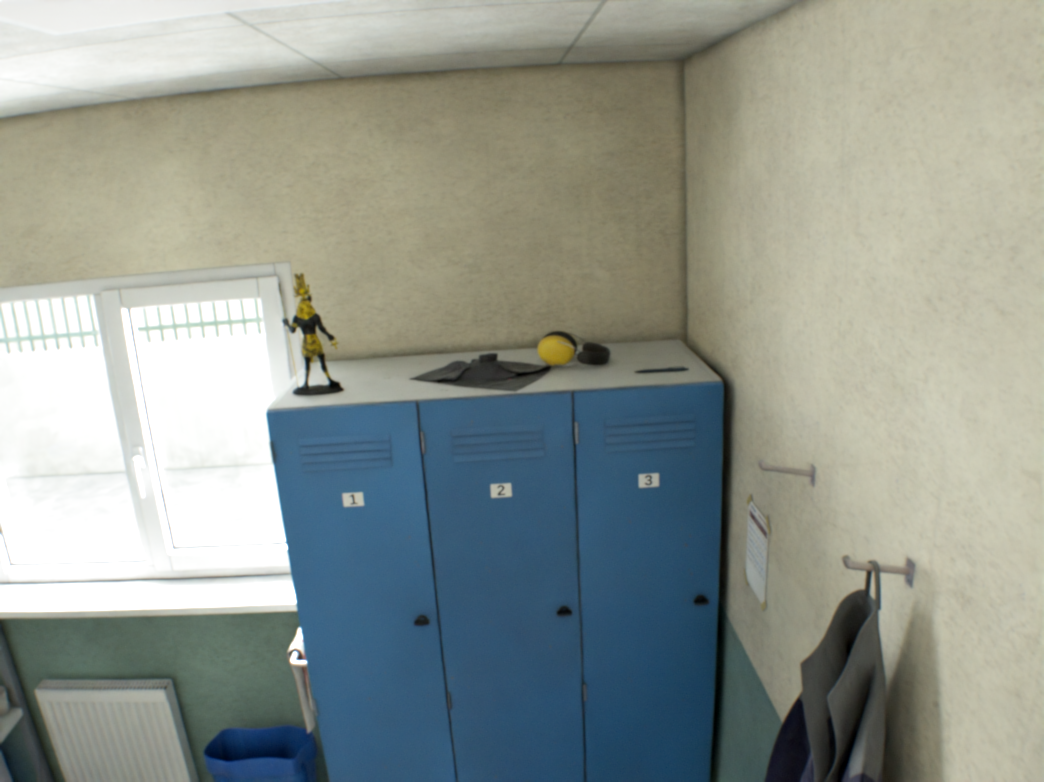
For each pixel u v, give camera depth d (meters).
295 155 2.284
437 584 2.113
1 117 2.205
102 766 2.738
